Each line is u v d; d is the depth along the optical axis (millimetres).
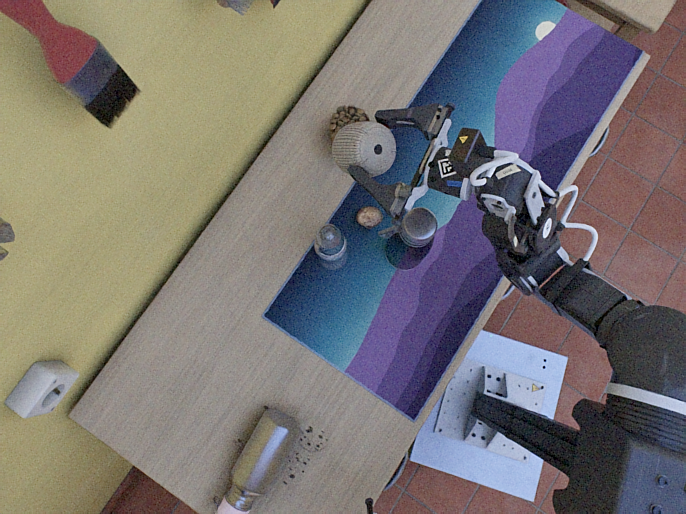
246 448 847
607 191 1871
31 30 371
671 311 597
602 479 570
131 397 918
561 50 1031
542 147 995
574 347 1775
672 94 1934
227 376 924
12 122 465
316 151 997
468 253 960
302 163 993
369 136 674
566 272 729
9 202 518
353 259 958
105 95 480
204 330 938
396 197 645
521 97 1014
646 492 534
